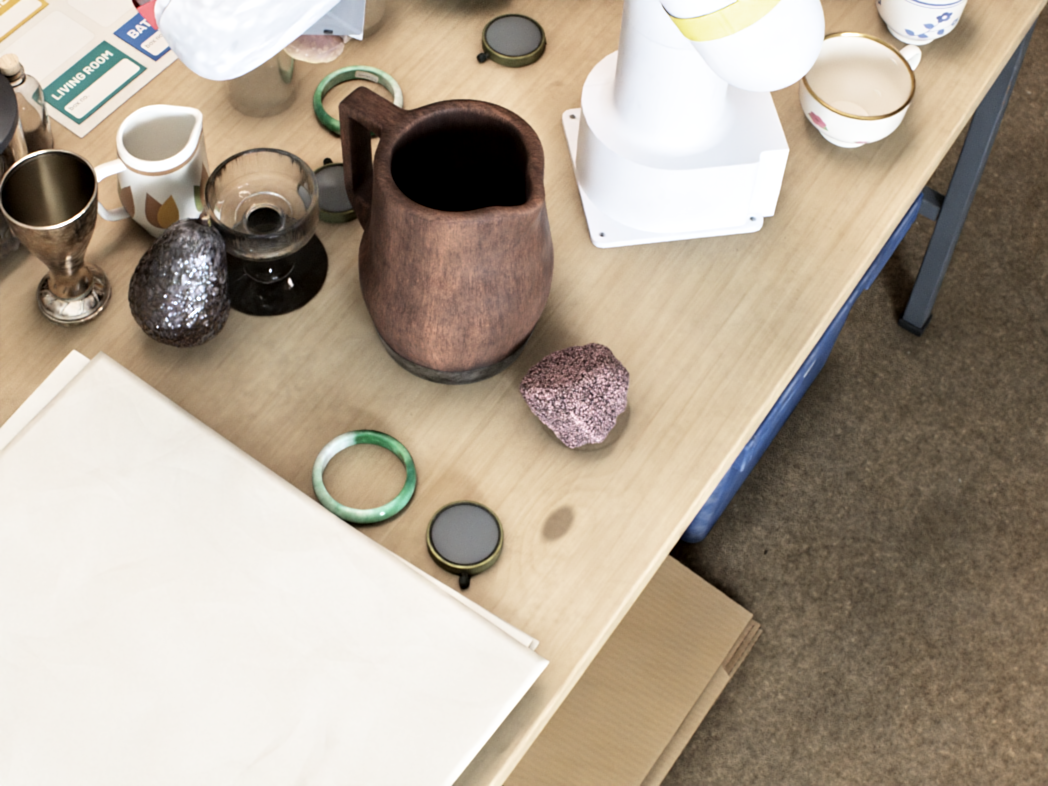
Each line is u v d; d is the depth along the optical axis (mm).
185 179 1252
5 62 1264
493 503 1202
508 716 1120
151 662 1098
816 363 2086
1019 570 2054
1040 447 2147
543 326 1281
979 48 1452
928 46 1450
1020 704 1962
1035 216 2344
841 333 2225
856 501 2096
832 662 1983
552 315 1286
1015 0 1487
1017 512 2097
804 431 2145
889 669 1981
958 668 1984
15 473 1165
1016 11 1479
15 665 1091
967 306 2257
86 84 1385
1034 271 2293
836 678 1973
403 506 1190
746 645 1951
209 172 1287
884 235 1342
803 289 1308
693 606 1933
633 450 1229
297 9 954
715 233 1329
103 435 1184
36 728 1070
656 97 1239
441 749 1076
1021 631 2011
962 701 1962
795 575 2041
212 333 1236
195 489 1165
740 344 1280
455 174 1223
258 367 1252
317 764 1067
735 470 1935
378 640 1113
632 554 1186
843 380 2187
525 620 1156
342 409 1236
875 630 2006
